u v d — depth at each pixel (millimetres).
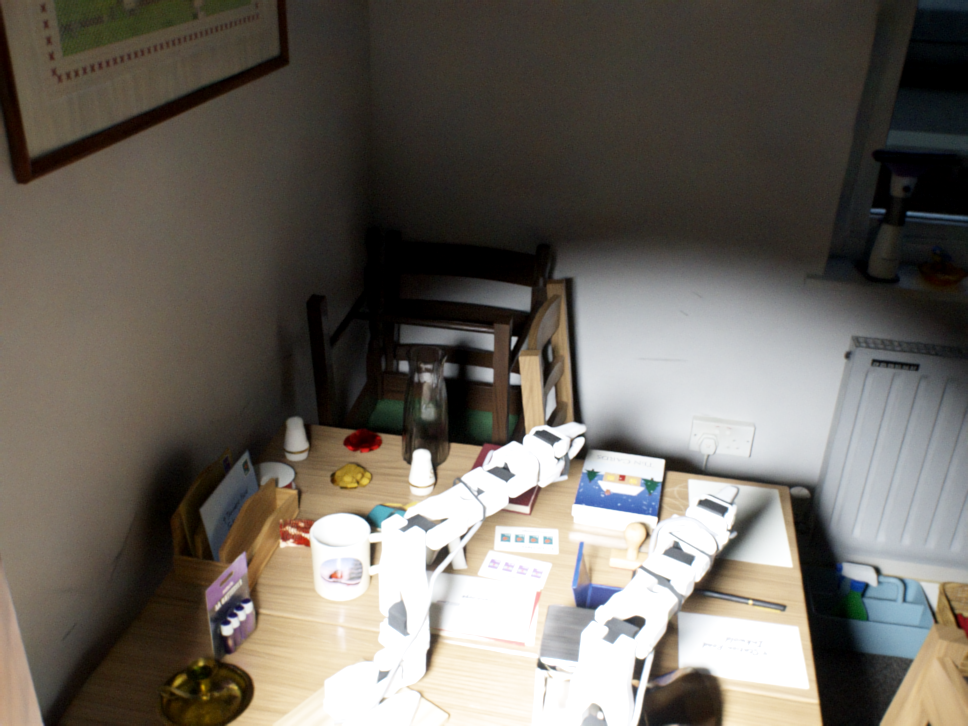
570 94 2094
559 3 2014
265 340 1746
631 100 2075
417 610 1116
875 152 2009
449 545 1413
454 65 2113
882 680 2285
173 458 1450
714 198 2136
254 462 1676
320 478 1639
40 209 1067
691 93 2045
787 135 2046
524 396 1755
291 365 1892
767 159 2076
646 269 2240
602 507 1529
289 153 1750
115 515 1305
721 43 1989
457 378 2469
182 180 1374
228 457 1491
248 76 1509
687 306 2262
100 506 1264
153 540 1420
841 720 2172
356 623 1329
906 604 2378
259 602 1360
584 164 2157
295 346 1901
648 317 2293
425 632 1155
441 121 2175
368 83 2151
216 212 1491
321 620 1333
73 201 1125
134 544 1365
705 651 1300
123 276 1251
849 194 2203
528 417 1773
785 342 2256
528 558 1466
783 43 1967
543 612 1361
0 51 954
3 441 1053
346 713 1119
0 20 943
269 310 1748
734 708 1215
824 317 2210
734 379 2323
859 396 2164
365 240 2272
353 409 2171
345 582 1350
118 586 1336
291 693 1214
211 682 1177
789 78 1994
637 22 2002
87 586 1257
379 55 2134
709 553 1073
